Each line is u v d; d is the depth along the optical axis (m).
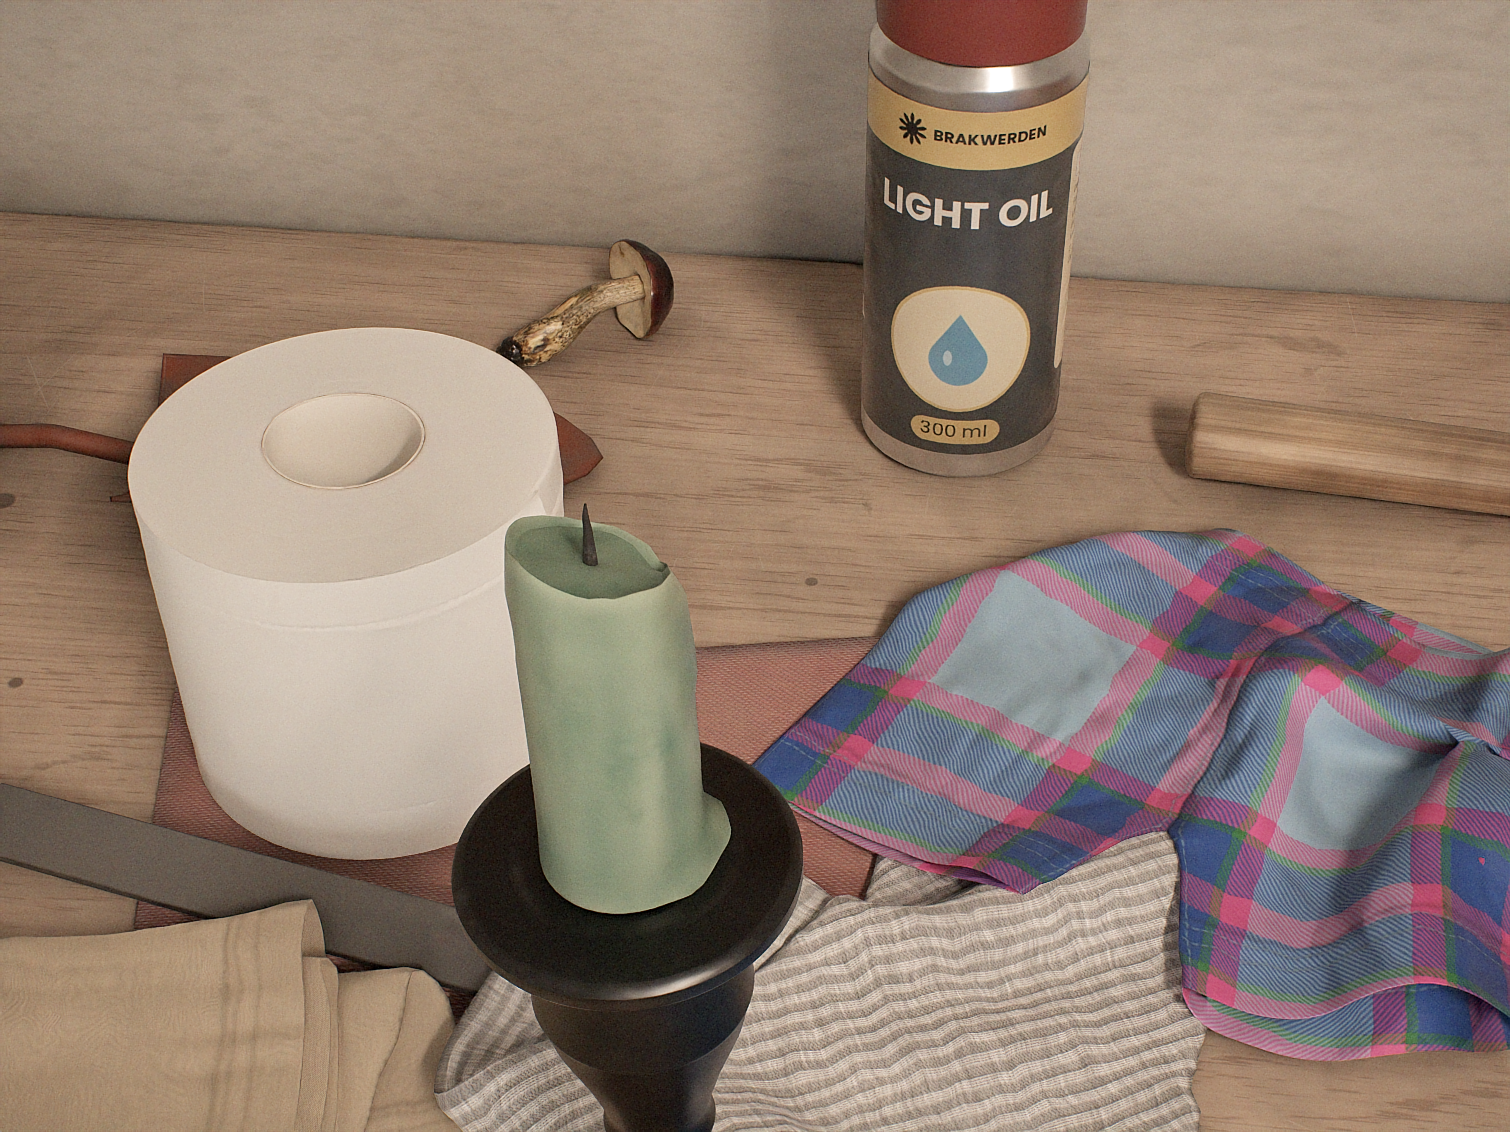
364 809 0.592
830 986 0.550
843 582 0.696
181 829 0.615
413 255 0.843
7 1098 0.540
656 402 0.769
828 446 0.749
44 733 0.649
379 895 0.576
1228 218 0.807
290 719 0.573
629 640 0.322
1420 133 0.776
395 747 0.579
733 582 0.697
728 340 0.797
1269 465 0.714
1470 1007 0.560
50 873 0.594
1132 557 0.677
